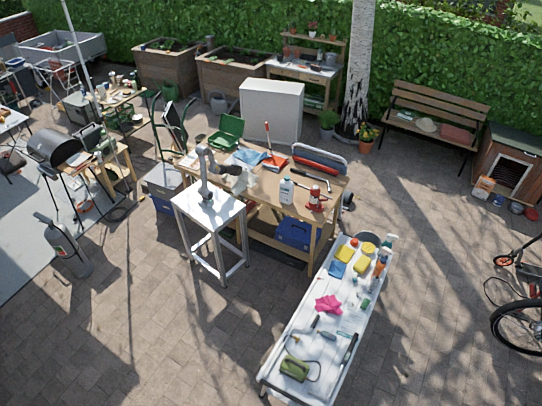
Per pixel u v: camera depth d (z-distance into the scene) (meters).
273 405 2.021
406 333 2.380
